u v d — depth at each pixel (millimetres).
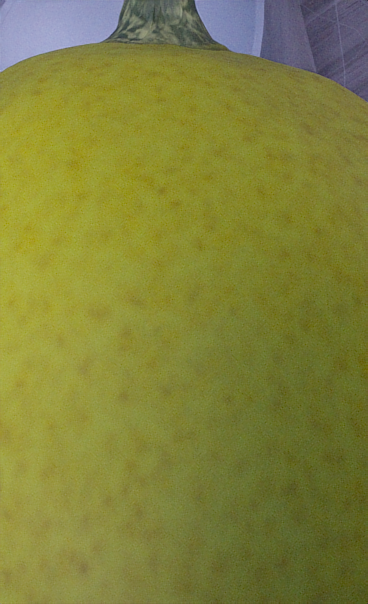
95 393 107
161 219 112
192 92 121
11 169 116
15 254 112
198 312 109
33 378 108
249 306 109
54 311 109
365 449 108
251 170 115
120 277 110
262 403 107
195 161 115
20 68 129
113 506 104
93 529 104
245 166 115
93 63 124
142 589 103
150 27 136
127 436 106
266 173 115
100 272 110
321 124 123
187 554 103
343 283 112
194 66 124
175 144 116
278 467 105
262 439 106
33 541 104
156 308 109
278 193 114
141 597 103
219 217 112
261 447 105
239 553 104
